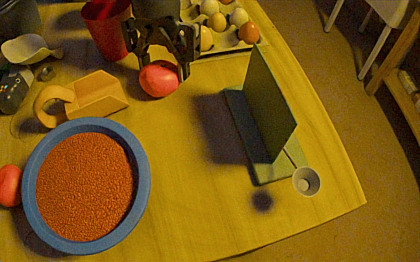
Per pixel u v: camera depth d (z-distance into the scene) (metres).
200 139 0.433
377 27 1.884
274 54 0.534
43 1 0.616
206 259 0.351
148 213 0.375
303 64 1.697
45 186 0.312
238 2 0.578
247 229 0.373
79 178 0.317
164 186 0.395
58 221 0.295
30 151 0.402
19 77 0.415
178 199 0.387
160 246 0.355
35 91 0.460
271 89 0.352
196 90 0.476
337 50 1.813
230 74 0.499
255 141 0.424
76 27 0.550
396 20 1.165
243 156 0.425
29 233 0.339
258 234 0.371
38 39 0.507
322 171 0.421
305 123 0.461
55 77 0.477
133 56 0.508
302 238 1.188
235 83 0.490
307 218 0.384
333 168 0.425
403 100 1.362
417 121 1.299
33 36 0.495
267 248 1.161
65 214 0.297
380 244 1.174
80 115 0.396
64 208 0.300
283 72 0.512
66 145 0.343
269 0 2.037
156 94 0.439
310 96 0.490
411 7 1.055
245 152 0.428
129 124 0.437
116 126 0.349
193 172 0.407
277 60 0.527
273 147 0.389
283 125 0.342
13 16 0.446
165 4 0.343
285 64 0.523
